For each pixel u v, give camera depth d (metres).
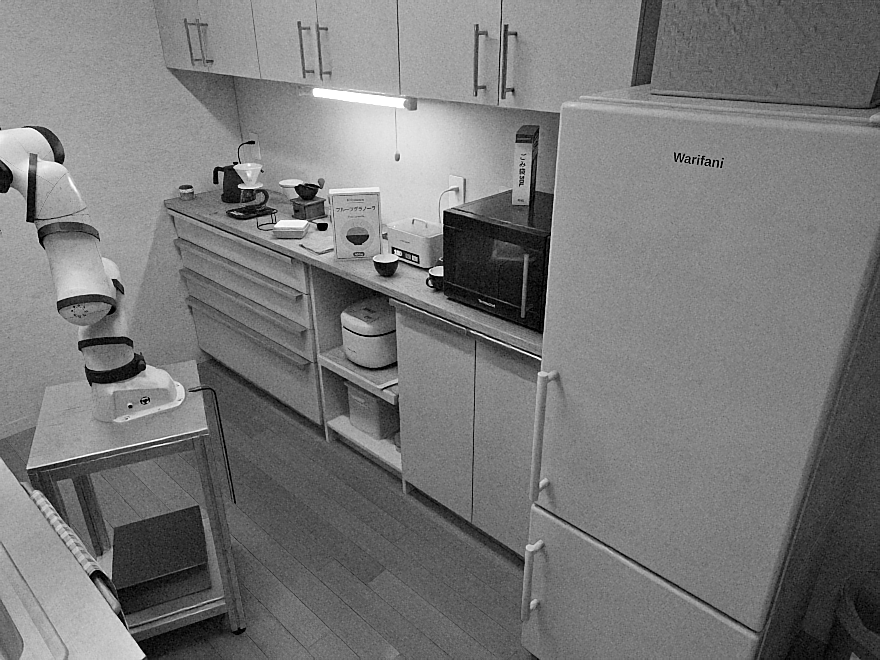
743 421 1.144
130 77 2.760
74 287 1.445
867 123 0.935
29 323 2.766
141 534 1.959
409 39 1.823
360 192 2.175
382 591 2.068
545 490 1.557
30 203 1.398
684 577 1.351
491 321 1.820
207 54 2.576
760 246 1.027
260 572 2.142
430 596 2.049
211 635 1.932
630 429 1.321
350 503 2.435
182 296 3.229
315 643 1.903
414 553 2.210
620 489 1.392
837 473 1.398
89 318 1.466
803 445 1.085
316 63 2.135
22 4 2.428
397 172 2.497
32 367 2.828
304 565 2.167
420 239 2.135
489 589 2.072
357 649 1.884
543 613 1.720
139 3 2.703
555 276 1.325
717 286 1.096
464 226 1.799
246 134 3.156
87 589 1.026
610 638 1.570
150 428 1.616
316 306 2.494
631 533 1.412
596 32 1.441
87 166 2.742
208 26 2.506
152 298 3.120
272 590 2.076
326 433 2.762
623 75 1.430
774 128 0.960
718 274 1.088
